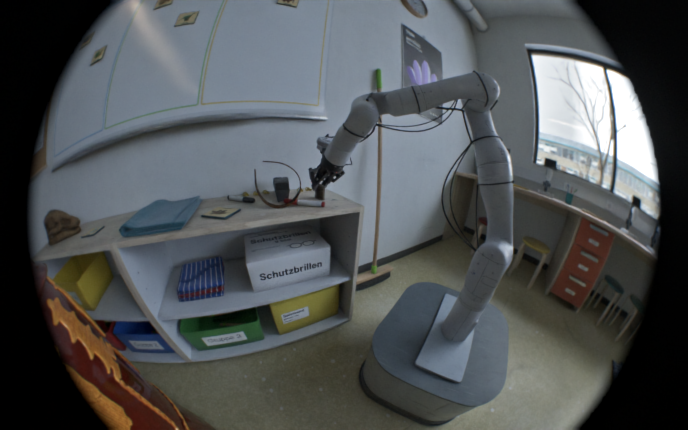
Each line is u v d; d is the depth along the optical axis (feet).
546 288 2.553
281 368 1.759
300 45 1.753
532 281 2.769
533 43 1.661
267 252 1.877
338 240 2.439
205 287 1.491
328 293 2.338
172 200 1.686
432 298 1.961
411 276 3.882
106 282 0.876
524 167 3.952
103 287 0.777
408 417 1.084
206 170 1.853
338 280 2.155
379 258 4.171
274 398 1.318
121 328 0.825
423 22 2.494
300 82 2.003
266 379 1.551
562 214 2.809
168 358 1.131
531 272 3.472
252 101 1.803
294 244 2.100
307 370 1.793
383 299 3.202
